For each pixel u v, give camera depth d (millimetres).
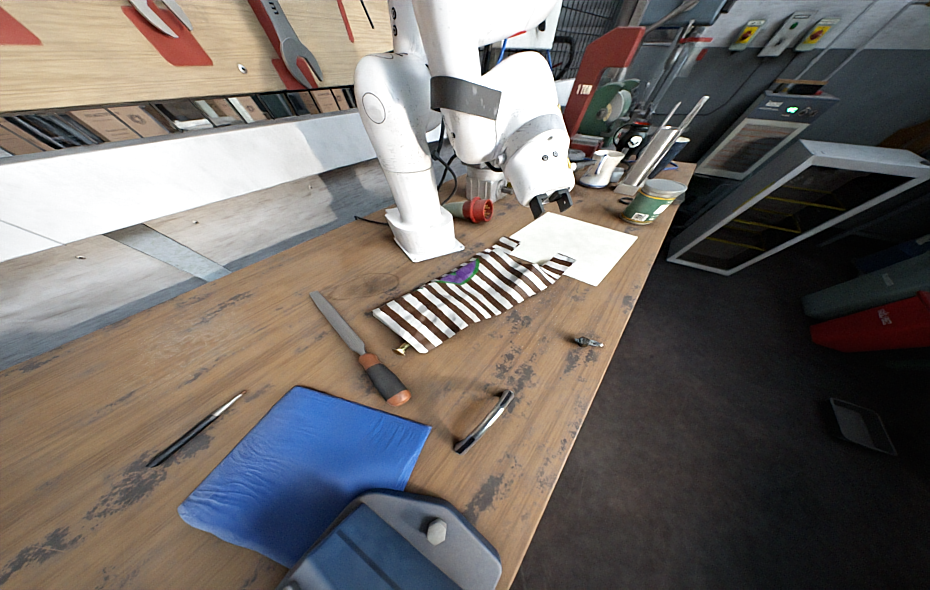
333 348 296
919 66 1198
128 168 256
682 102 1687
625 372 1131
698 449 916
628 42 594
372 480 201
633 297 364
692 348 1229
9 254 234
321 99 2265
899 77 1245
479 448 224
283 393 257
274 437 219
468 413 245
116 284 336
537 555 718
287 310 337
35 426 231
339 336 308
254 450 212
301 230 494
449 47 155
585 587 676
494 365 283
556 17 585
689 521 774
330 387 262
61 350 288
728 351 1219
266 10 260
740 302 1461
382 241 460
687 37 834
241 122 1939
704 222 1540
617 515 782
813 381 1113
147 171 267
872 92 1316
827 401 1021
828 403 1014
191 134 282
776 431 963
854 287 1251
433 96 189
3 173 208
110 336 303
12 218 224
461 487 204
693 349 1224
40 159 217
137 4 205
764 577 694
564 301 356
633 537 747
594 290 374
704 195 2093
